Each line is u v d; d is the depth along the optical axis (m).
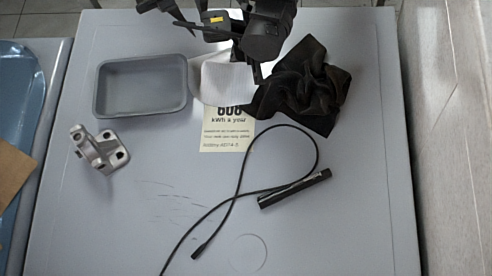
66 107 0.960
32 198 0.887
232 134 0.929
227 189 0.881
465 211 0.623
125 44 1.022
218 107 0.955
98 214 0.863
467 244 0.614
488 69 0.552
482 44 0.568
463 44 0.635
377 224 0.852
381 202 0.869
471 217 0.598
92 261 0.826
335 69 0.953
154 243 0.840
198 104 0.958
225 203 0.870
